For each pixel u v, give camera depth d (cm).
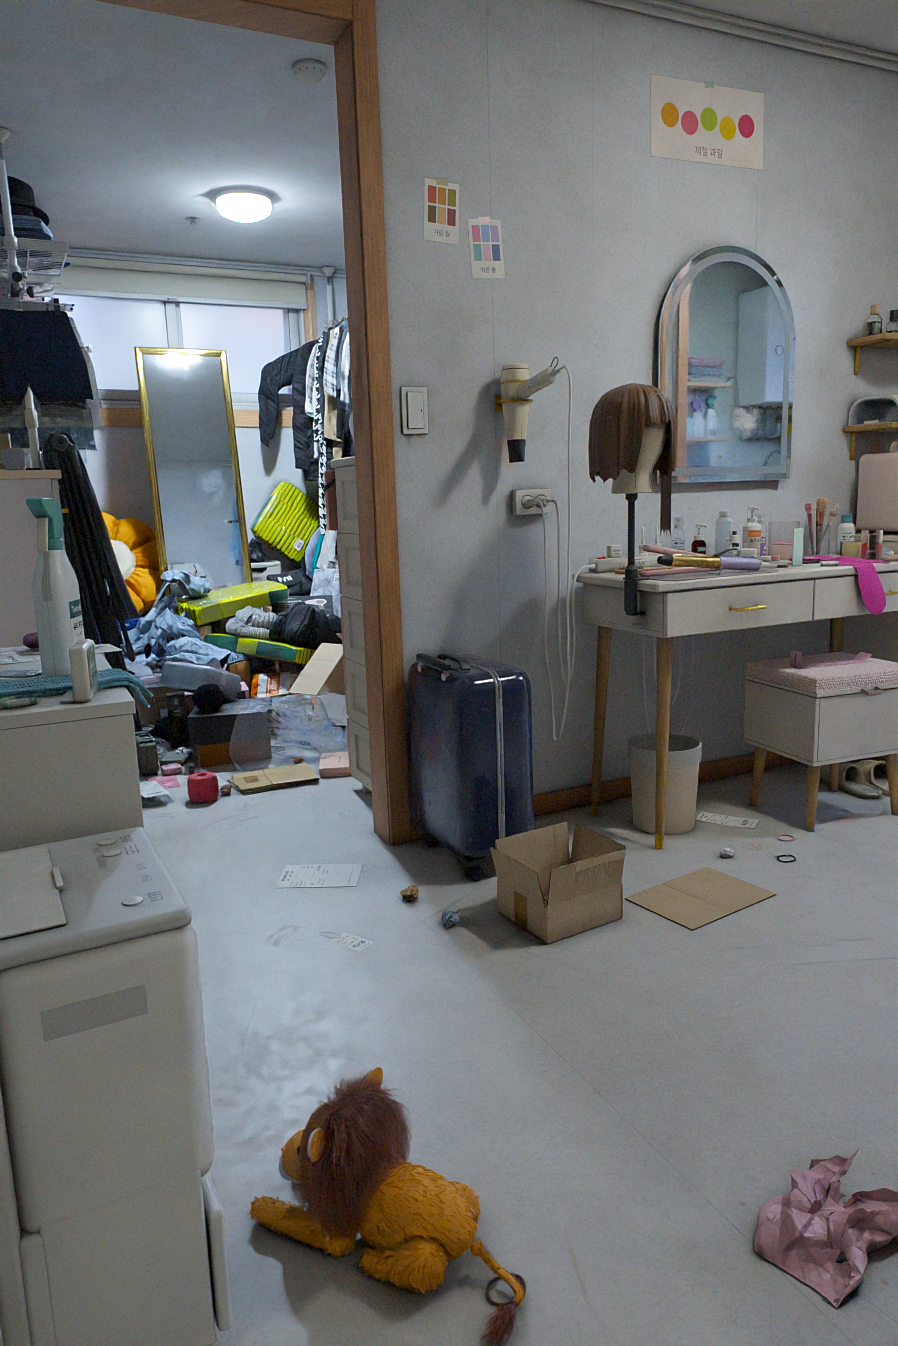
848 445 315.3
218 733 345.6
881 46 287.7
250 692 434.2
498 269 249.4
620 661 287.7
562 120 250.9
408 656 255.8
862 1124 142.4
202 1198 100.9
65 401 336.7
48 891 100.1
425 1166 136.3
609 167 259.3
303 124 331.6
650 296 271.7
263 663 462.8
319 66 284.5
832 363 306.4
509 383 246.3
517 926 210.5
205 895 232.7
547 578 271.5
